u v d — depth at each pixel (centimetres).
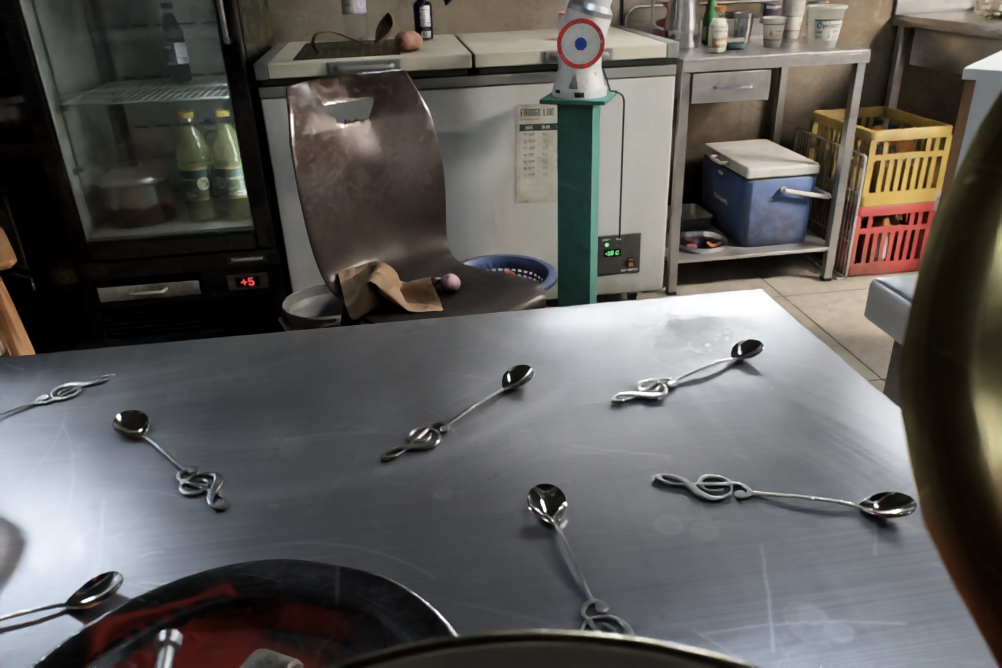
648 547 39.1
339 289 180.3
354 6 253.1
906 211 278.4
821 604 35.4
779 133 311.1
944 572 36.9
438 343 60.4
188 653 33.6
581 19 187.8
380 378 55.7
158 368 58.2
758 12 294.9
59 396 54.5
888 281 68.3
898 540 39.0
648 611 35.4
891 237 282.6
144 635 33.8
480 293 178.9
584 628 34.5
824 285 281.2
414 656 11.9
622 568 37.9
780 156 281.5
